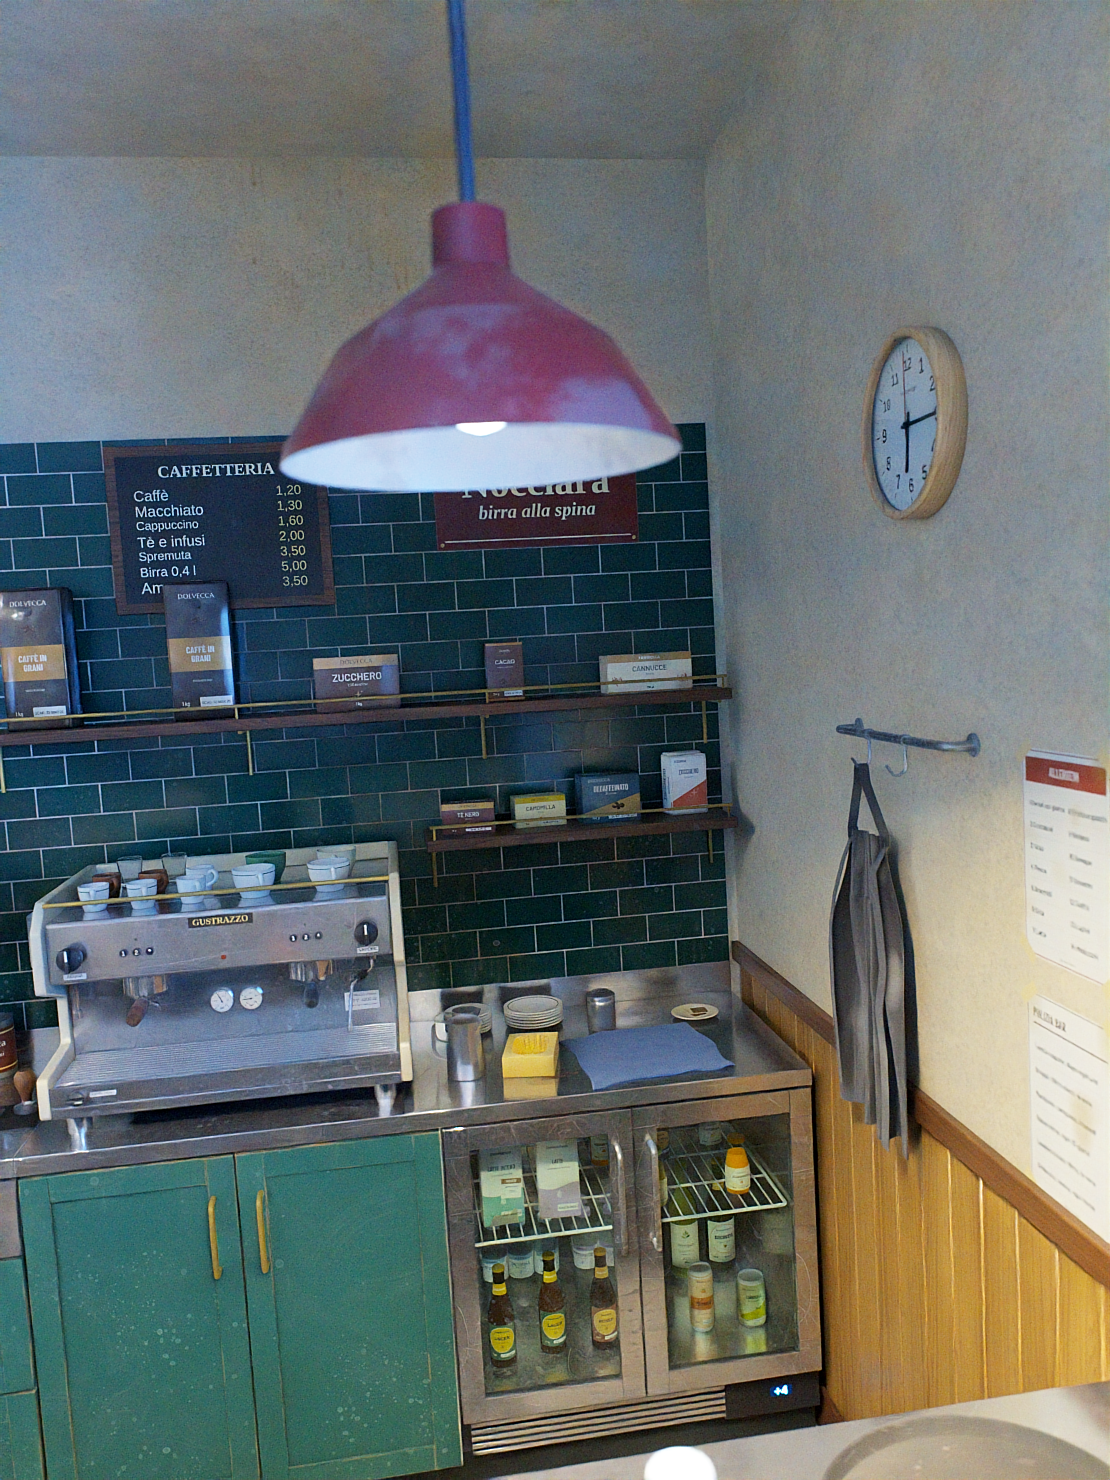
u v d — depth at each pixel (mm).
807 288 2340
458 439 1002
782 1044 2701
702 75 2532
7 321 2760
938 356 1750
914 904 2045
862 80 2025
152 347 2812
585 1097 2472
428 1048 2811
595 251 2953
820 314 2283
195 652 2747
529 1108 2456
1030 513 1597
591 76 2508
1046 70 1490
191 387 2833
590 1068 2608
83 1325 2357
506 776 3010
